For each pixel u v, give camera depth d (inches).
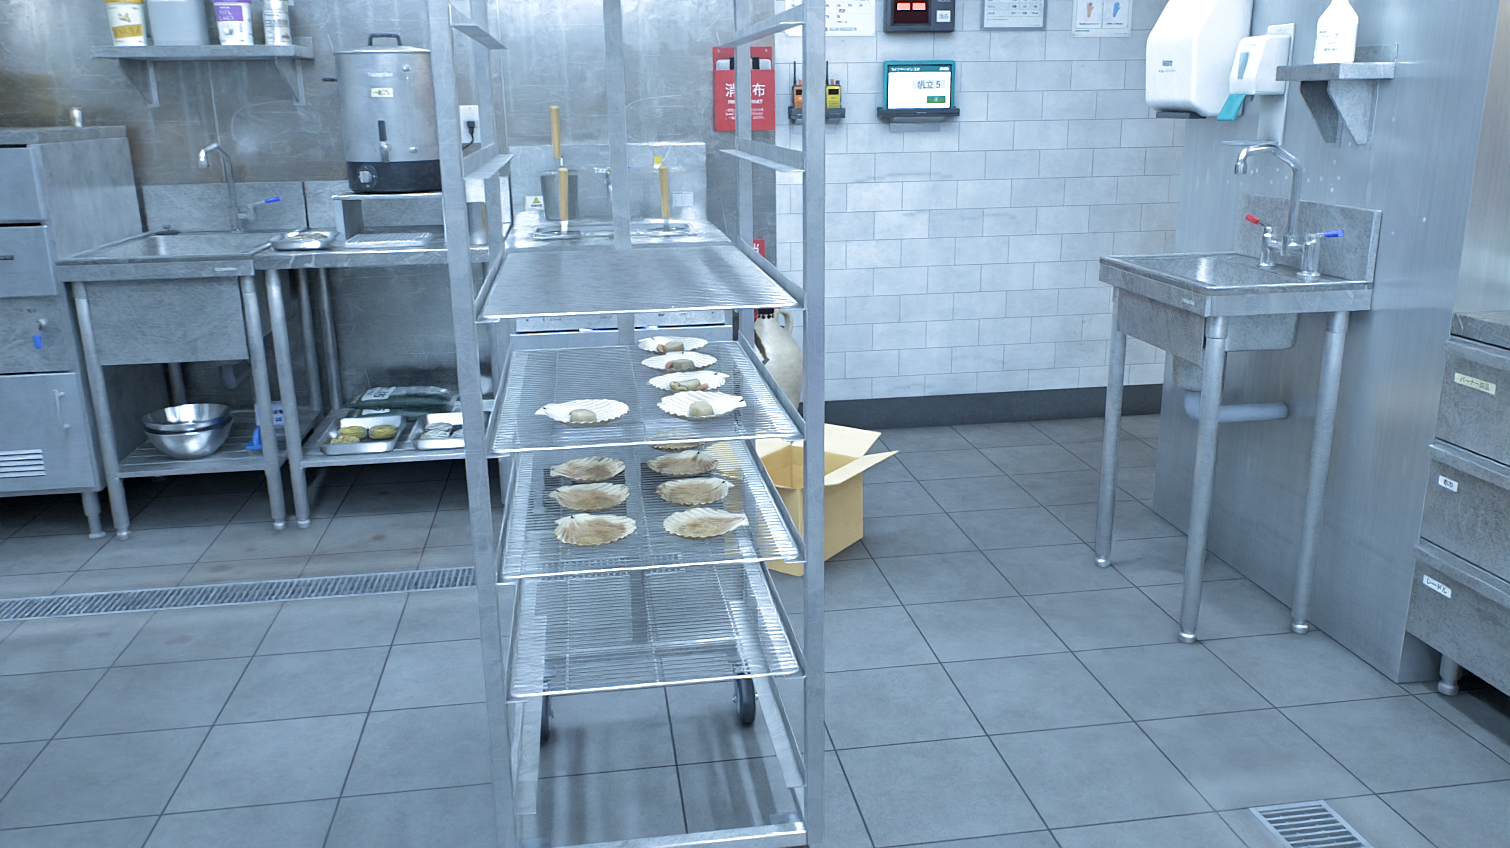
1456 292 85.18
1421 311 88.76
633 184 148.96
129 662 100.56
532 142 149.91
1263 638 101.96
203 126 143.53
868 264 160.96
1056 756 84.25
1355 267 94.92
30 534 131.15
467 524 132.29
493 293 62.67
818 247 57.26
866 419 167.00
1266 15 106.47
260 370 126.35
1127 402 172.52
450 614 109.08
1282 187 105.46
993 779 81.53
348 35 143.26
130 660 100.92
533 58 147.21
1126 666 97.33
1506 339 80.72
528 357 79.17
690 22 148.91
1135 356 170.75
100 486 127.26
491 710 61.23
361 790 81.31
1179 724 88.28
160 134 143.04
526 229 142.76
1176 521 128.05
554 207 139.64
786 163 60.83
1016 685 94.46
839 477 114.43
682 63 150.11
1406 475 91.37
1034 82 157.68
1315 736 86.37
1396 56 89.92
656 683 62.67
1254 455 112.24
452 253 54.69
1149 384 172.28
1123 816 77.15
